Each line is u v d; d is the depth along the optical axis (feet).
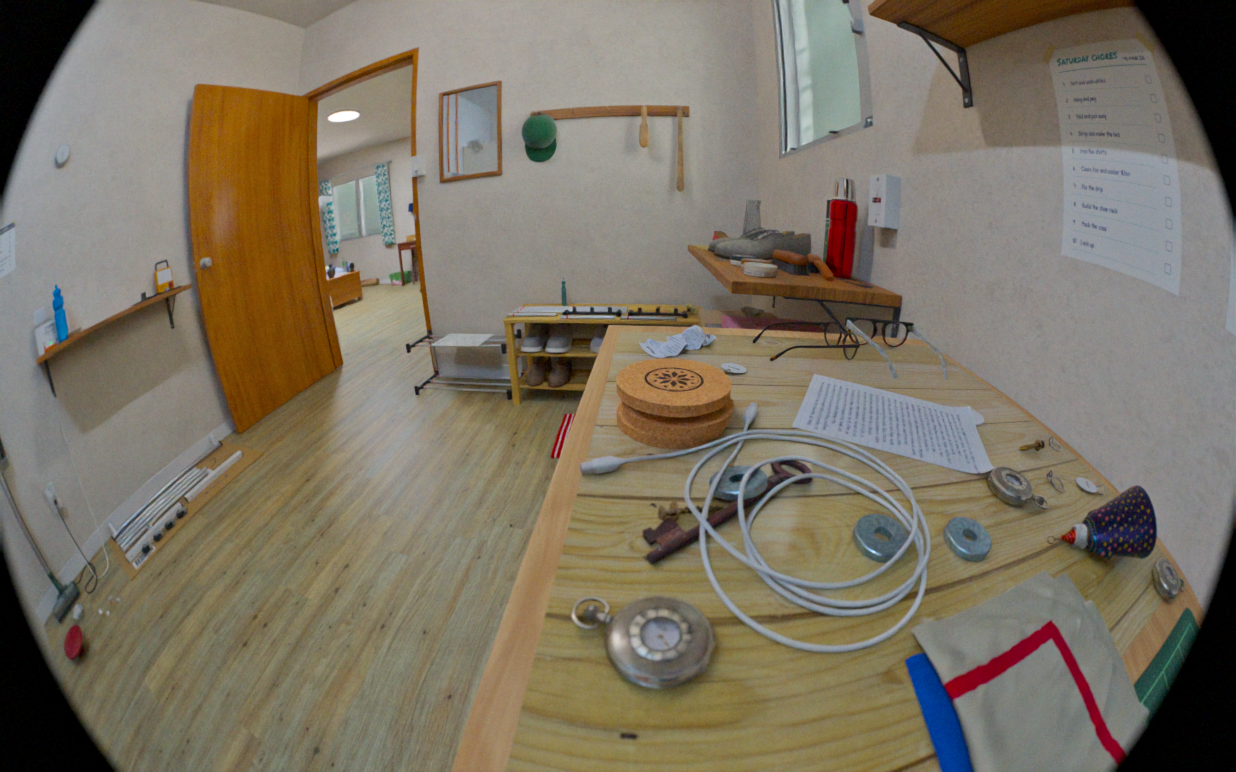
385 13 4.744
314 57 5.045
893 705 0.324
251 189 4.753
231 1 2.185
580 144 5.852
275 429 5.411
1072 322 0.815
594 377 1.453
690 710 0.393
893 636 0.436
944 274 1.753
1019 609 0.359
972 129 1.226
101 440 2.019
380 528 3.668
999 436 0.917
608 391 1.336
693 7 4.646
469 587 3.102
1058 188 0.757
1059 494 0.587
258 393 5.606
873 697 0.349
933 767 0.200
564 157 5.958
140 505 2.672
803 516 0.742
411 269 21.153
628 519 0.769
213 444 4.471
